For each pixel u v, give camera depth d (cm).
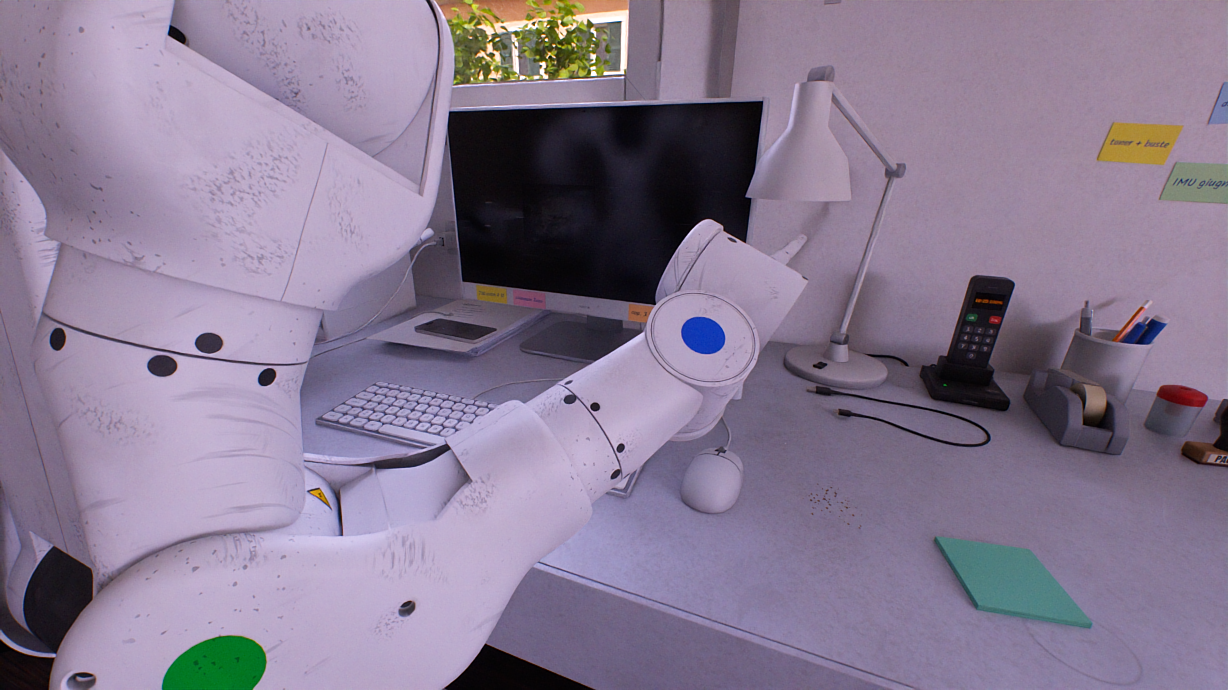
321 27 18.7
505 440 25.9
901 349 86.5
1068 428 58.5
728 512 47.0
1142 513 47.8
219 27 16.8
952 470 54.3
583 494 26.8
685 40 82.6
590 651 41.2
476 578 23.1
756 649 34.3
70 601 34.5
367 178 20.4
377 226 21.5
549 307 88.5
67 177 14.5
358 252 21.0
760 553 42.0
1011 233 75.1
